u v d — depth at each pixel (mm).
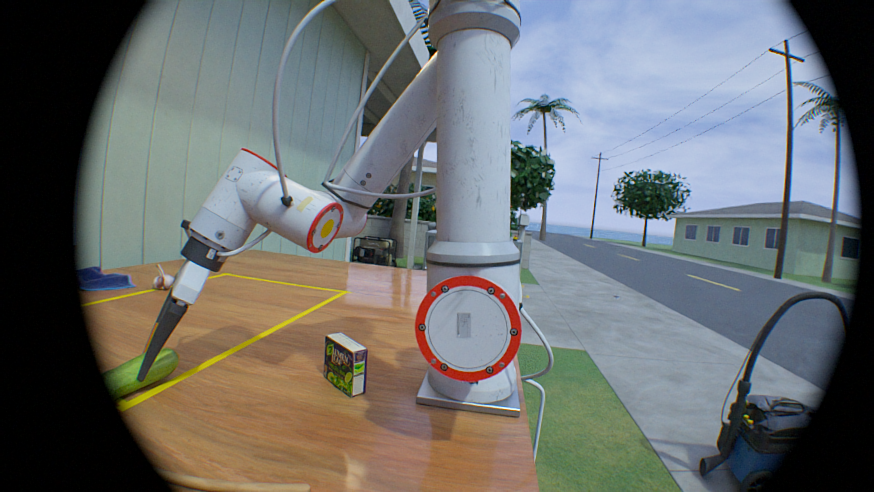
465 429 447
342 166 2835
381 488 325
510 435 442
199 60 1287
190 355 532
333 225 498
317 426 412
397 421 449
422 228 7993
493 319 362
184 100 1250
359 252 5537
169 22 1089
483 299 362
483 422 468
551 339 3213
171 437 329
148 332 579
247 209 461
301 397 472
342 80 2640
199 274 427
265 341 643
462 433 438
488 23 366
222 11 1351
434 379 525
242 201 458
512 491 340
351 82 2805
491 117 376
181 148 1274
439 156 398
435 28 385
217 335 632
